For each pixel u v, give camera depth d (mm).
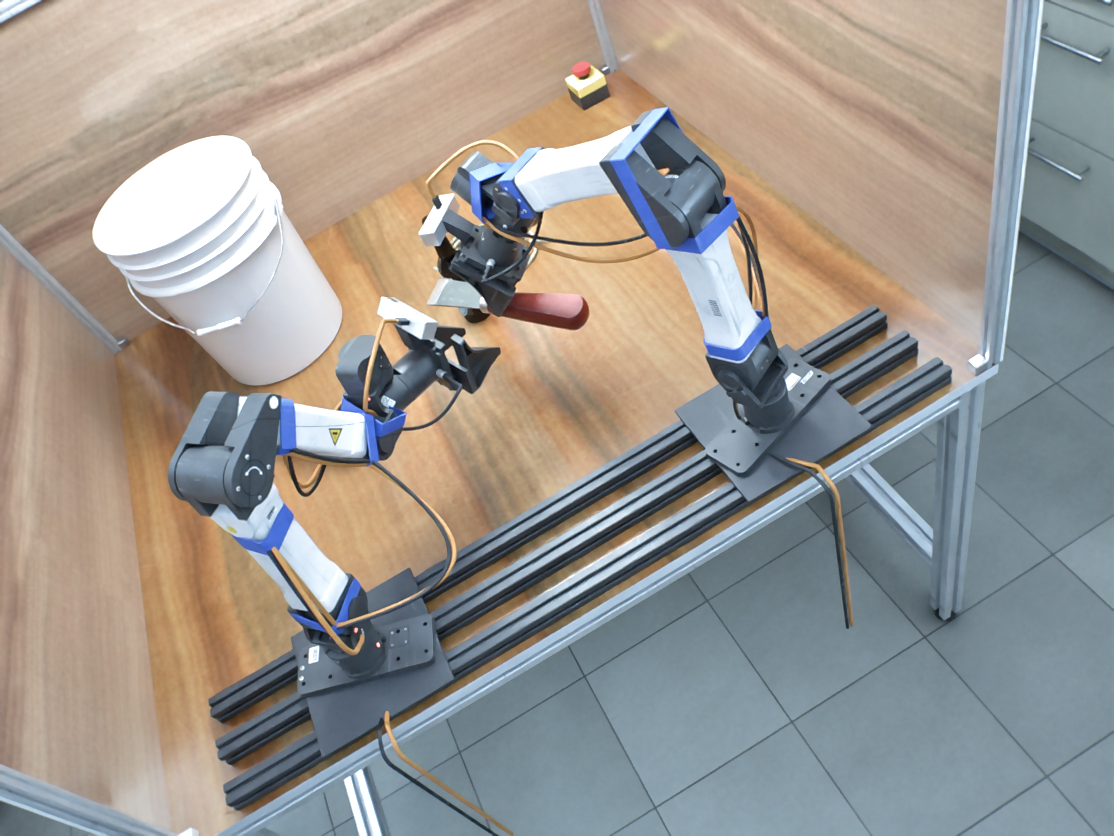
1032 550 1833
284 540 981
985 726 1656
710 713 1837
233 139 1514
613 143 954
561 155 1033
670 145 940
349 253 1845
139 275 1440
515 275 1253
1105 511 1834
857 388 1230
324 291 1651
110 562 1387
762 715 1801
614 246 1592
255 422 904
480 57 1834
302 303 1586
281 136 1765
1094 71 1781
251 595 1352
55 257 1727
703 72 1564
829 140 1290
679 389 1339
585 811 1793
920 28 973
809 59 1220
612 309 1492
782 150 1447
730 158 1644
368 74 1759
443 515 1331
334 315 1677
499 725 1966
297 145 1790
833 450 1147
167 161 1570
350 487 1427
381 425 1112
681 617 1991
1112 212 1945
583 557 1208
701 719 1835
